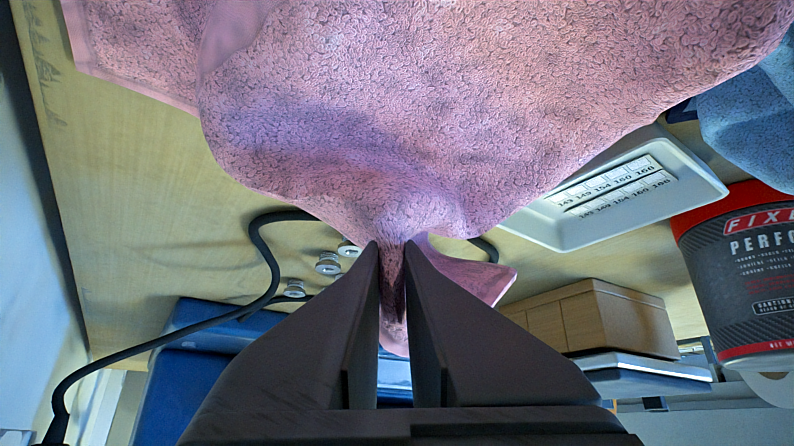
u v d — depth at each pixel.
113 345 0.717
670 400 1.612
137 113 0.198
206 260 0.363
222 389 0.061
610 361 0.332
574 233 0.281
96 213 0.289
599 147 0.143
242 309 0.365
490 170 0.156
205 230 0.310
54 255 0.403
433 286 0.095
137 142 0.218
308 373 0.064
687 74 0.097
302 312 0.084
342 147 0.153
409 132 0.149
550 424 0.053
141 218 0.294
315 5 0.103
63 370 0.667
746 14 0.084
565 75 0.124
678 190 0.235
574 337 0.381
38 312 0.406
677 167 0.224
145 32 0.152
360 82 0.124
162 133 0.211
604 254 0.336
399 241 0.125
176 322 0.442
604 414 0.055
